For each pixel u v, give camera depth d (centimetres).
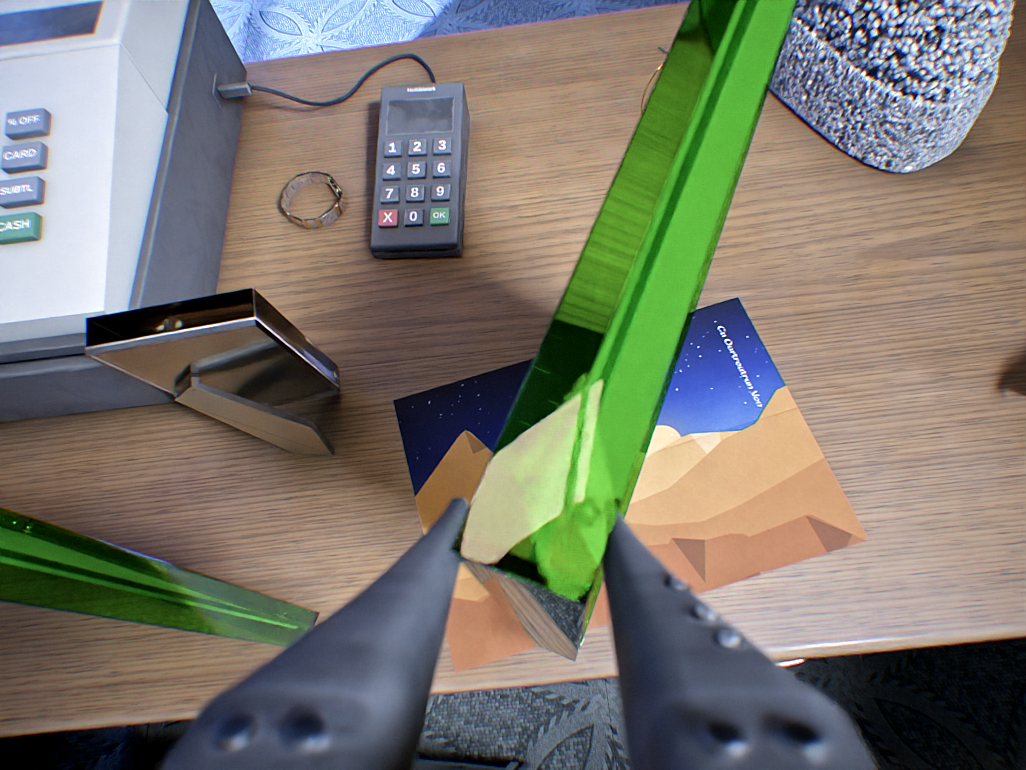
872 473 46.4
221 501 49.6
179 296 51.3
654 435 49.0
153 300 47.7
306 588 46.2
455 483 48.7
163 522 49.3
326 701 7.1
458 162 58.3
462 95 60.4
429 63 69.2
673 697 7.1
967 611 42.0
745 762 6.1
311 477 49.9
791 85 60.3
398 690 7.8
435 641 9.7
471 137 64.0
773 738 6.4
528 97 65.7
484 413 50.9
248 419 46.6
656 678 7.5
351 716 6.9
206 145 58.8
